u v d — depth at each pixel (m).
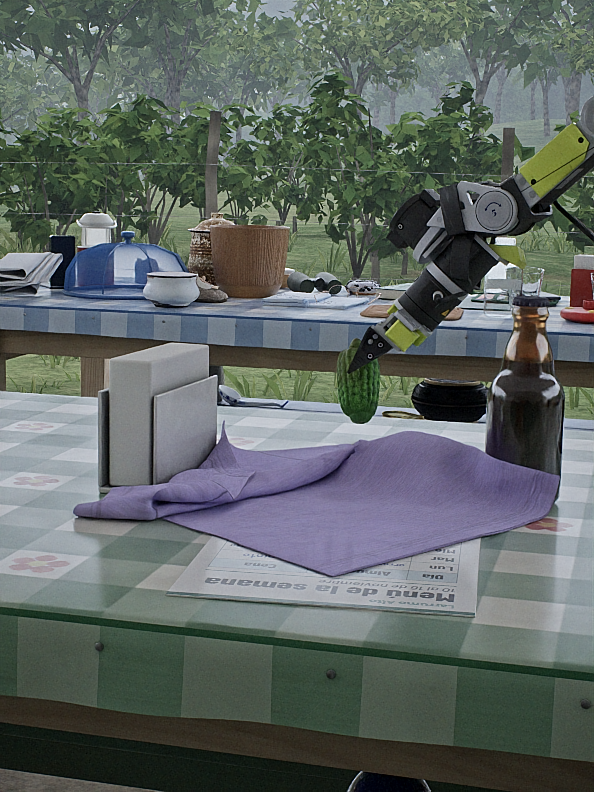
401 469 1.250
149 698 0.888
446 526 1.124
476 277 1.493
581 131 1.393
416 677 0.844
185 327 2.810
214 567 1.001
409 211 1.506
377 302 3.111
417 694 0.844
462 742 0.839
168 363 1.229
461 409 3.243
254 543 1.059
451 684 0.838
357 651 0.853
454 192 1.458
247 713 0.877
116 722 0.983
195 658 0.881
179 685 0.884
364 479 1.266
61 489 1.239
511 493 1.199
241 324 2.778
